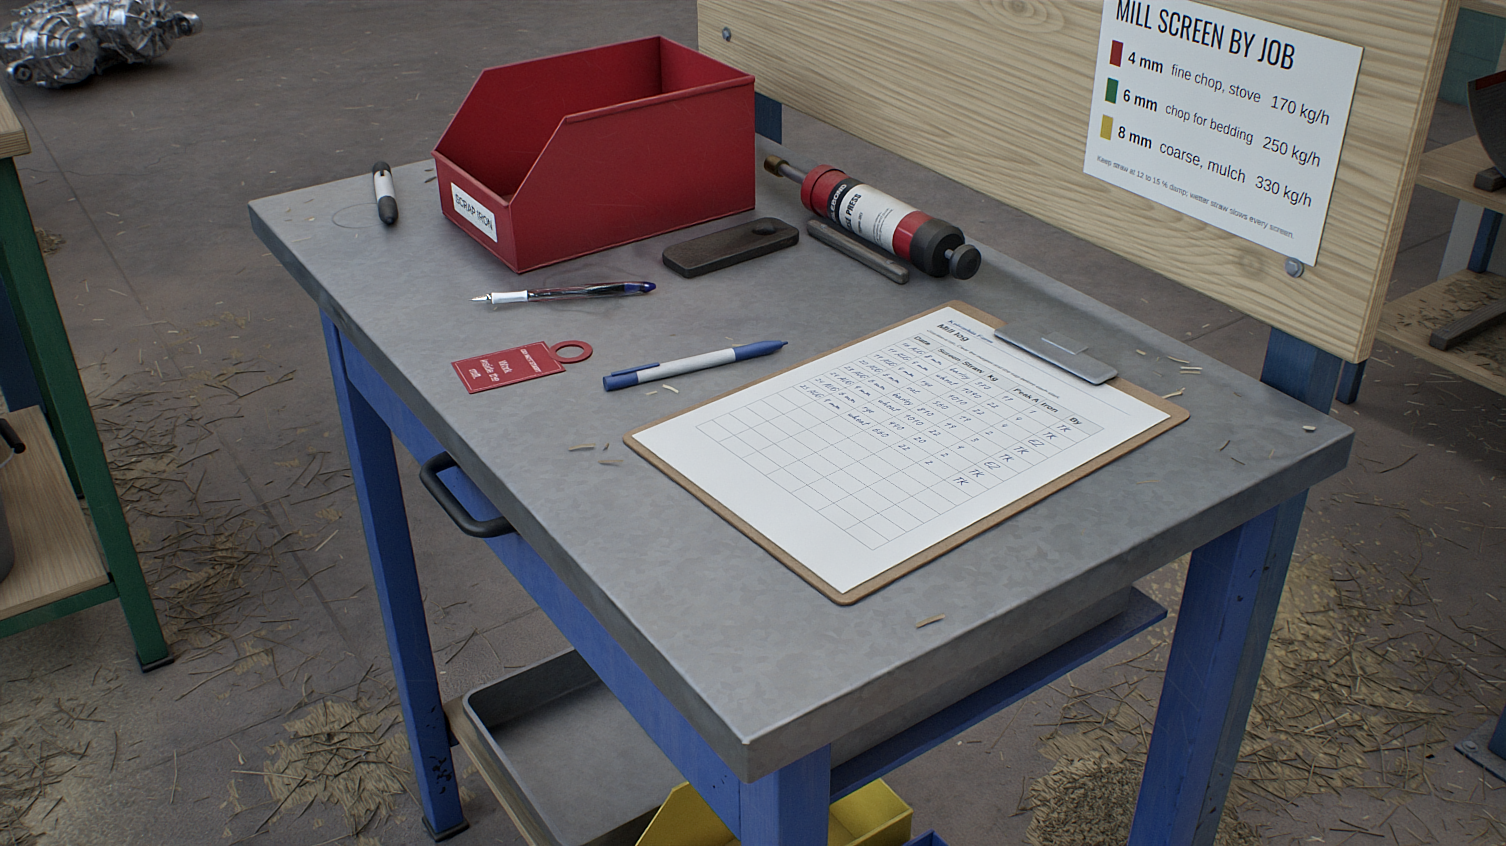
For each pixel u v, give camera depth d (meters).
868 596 0.732
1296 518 1.006
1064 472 0.827
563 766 1.521
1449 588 2.066
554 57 1.194
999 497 0.805
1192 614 0.977
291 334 2.845
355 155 3.783
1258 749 1.777
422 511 2.279
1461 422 2.487
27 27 4.244
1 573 1.812
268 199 1.240
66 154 3.842
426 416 0.936
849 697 0.672
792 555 0.758
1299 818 1.676
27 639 1.995
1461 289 2.569
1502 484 2.309
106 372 2.708
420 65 4.533
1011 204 1.095
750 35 1.339
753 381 0.930
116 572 1.838
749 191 1.189
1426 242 3.197
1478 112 2.212
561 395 0.923
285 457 2.429
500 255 1.109
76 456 1.733
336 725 1.839
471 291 1.065
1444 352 2.354
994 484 0.816
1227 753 1.133
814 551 0.761
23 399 2.404
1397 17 0.765
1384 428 2.472
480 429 0.886
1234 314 2.876
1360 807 1.689
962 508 0.795
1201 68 0.892
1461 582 2.078
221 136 3.946
